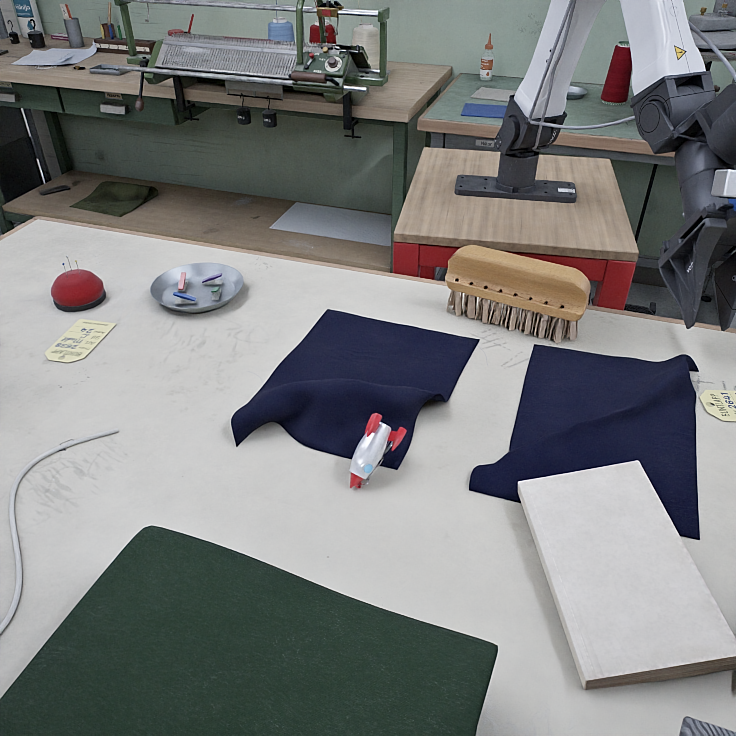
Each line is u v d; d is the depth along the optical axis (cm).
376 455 58.7
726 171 62.8
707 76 75.0
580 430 64.0
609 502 54.4
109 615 41.3
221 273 87.9
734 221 67.1
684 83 77.0
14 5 272.8
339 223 270.7
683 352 76.8
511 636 48.1
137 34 273.9
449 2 230.5
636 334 79.7
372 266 242.6
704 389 71.3
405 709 36.8
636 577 49.0
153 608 41.7
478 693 37.6
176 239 100.0
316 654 39.5
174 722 36.4
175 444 64.1
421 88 216.2
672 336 79.4
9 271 91.7
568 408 68.4
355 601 42.6
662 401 68.3
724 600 50.6
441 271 248.9
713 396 70.0
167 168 307.3
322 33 194.0
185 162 302.3
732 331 80.4
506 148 103.9
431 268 140.9
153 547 45.5
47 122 303.9
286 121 275.2
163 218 274.2
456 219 102.6
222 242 258.0
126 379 72.3
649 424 66.4
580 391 70.6
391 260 237.2
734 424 66.8
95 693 37.5
